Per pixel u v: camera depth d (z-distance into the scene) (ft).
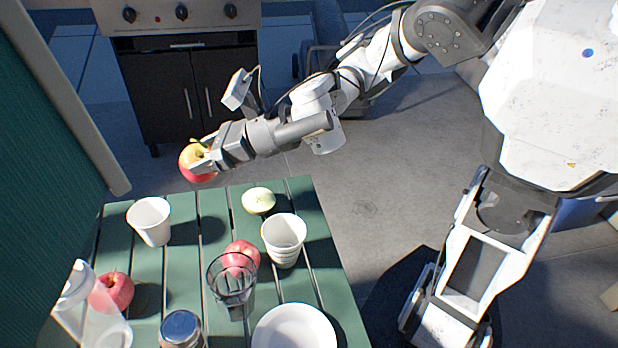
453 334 2.770
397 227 6.061
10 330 0.599
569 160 1.913
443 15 1.834
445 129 7.991
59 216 0.599
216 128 6.680
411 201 6.478
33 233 0.565
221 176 6.657
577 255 5.870
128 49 5.464
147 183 6.446
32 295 0.599
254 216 2.967
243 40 5.869
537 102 1.744
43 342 2.230
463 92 9.076
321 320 2.355
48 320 2.320
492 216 2.689
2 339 0.596
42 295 0.613
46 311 0.634
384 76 2.735
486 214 2.709
